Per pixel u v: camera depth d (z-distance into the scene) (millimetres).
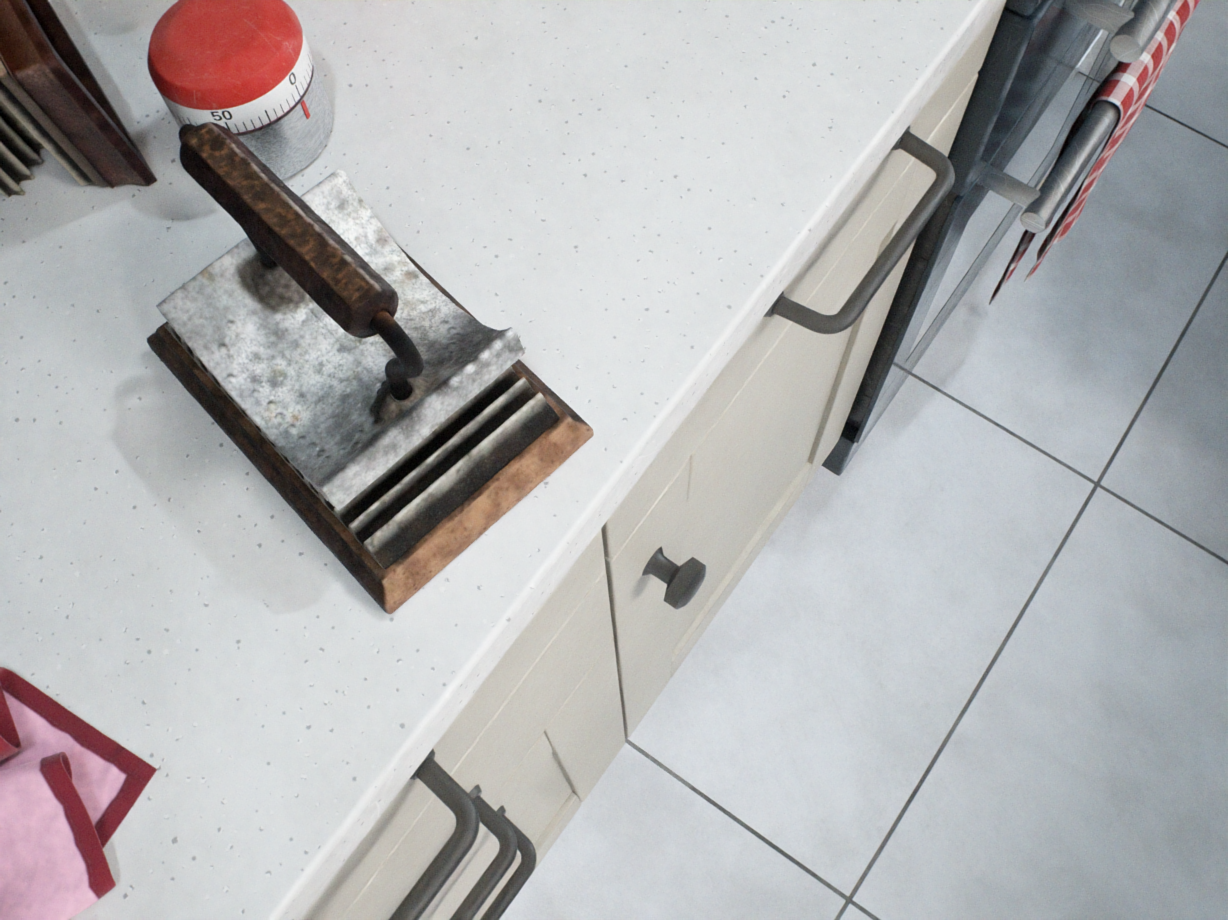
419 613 387
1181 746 1237
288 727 372
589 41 487
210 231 453
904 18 488
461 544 389
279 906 350
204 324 378
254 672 380
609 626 672
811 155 459
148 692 378
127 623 388
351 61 487
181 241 452
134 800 362
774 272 439
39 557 399
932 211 567
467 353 371
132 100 483
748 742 1256
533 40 489
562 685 650
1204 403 1405
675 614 891
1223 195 1531
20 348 434
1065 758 1237
